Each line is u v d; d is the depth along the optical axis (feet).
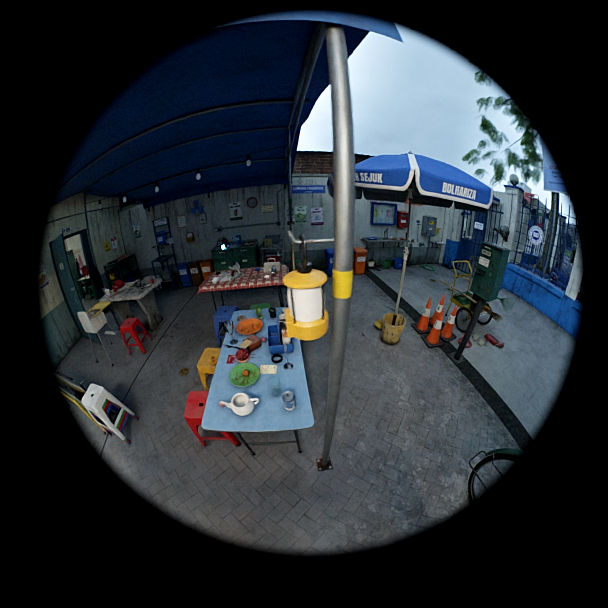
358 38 0.819
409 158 3.525
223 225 13.182
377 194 8.108
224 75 1.468
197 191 11.636
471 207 5.182
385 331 7.420
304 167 12.821
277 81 2.020
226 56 1.019
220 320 7.176
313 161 12.711
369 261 15.646
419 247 16.509
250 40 0.814
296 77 1.900
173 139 4.096
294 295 1.223
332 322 1.452
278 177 12.239
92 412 1.998
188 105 2.202
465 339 5.678
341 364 1.608
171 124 2.904
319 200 13.597
